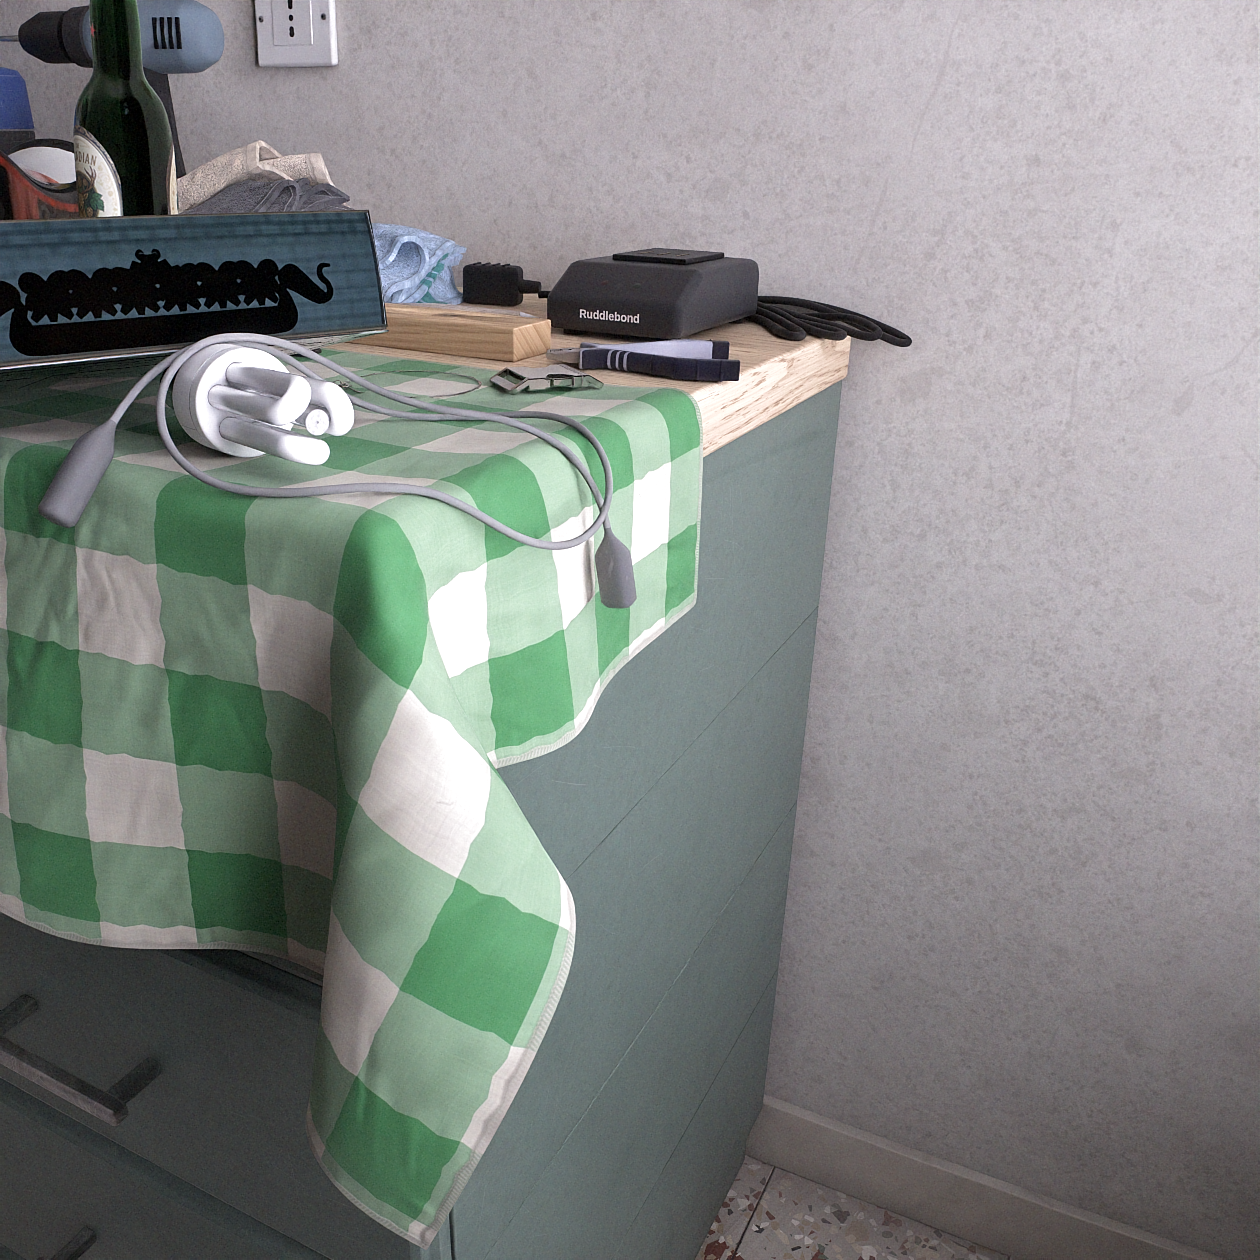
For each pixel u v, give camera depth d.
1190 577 0.822
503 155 0.945
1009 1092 1.048
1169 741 0.870
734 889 0.887
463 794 0.371
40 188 0.760
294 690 0.415
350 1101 0.389
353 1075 0.385
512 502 0.436
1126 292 0.776
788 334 0.772
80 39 0.913
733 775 0.819
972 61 0.767
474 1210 0.562
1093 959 0.963
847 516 0.923
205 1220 0.616
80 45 0.916
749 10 0.819
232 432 0.425
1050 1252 1.077
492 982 0.373
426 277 0.851
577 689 0.491
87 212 0.657
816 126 0.828
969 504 0.876
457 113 0.950
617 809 0.627
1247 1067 0.934
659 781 0.680
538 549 0.452
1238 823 0.868
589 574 0.501
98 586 0.429
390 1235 0.537
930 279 0.831
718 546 0.690
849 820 1.022
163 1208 0.633
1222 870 0.886
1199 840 0.886
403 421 0.515
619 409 0.537
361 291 0.489
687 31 0.844
